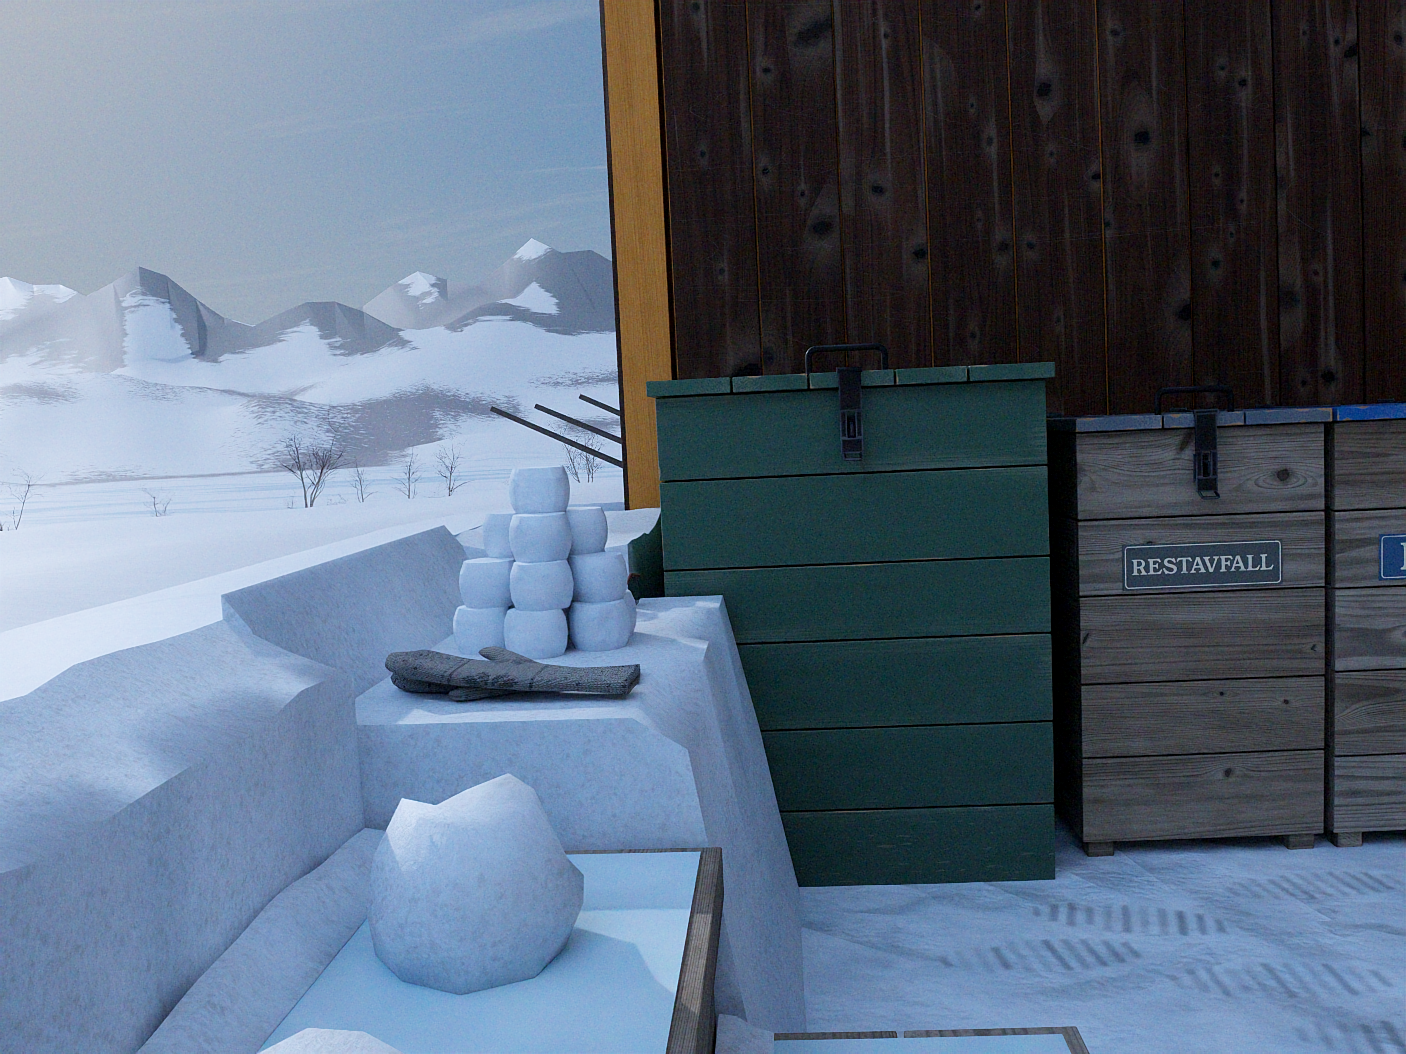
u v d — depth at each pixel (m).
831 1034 1.058
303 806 0.949
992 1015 1.408
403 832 0.828
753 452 1.783
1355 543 1.817
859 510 1.780
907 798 1.812
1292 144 2.355
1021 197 2.398
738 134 2.421
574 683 1.129
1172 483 1.827
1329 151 2.351
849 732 1.809
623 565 1.423
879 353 2.441
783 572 1.795
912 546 1.780
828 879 1.830
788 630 1.802
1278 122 2.353
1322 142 2.351
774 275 2.439
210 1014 0.722
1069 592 1.913
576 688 1.127
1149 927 1.625
